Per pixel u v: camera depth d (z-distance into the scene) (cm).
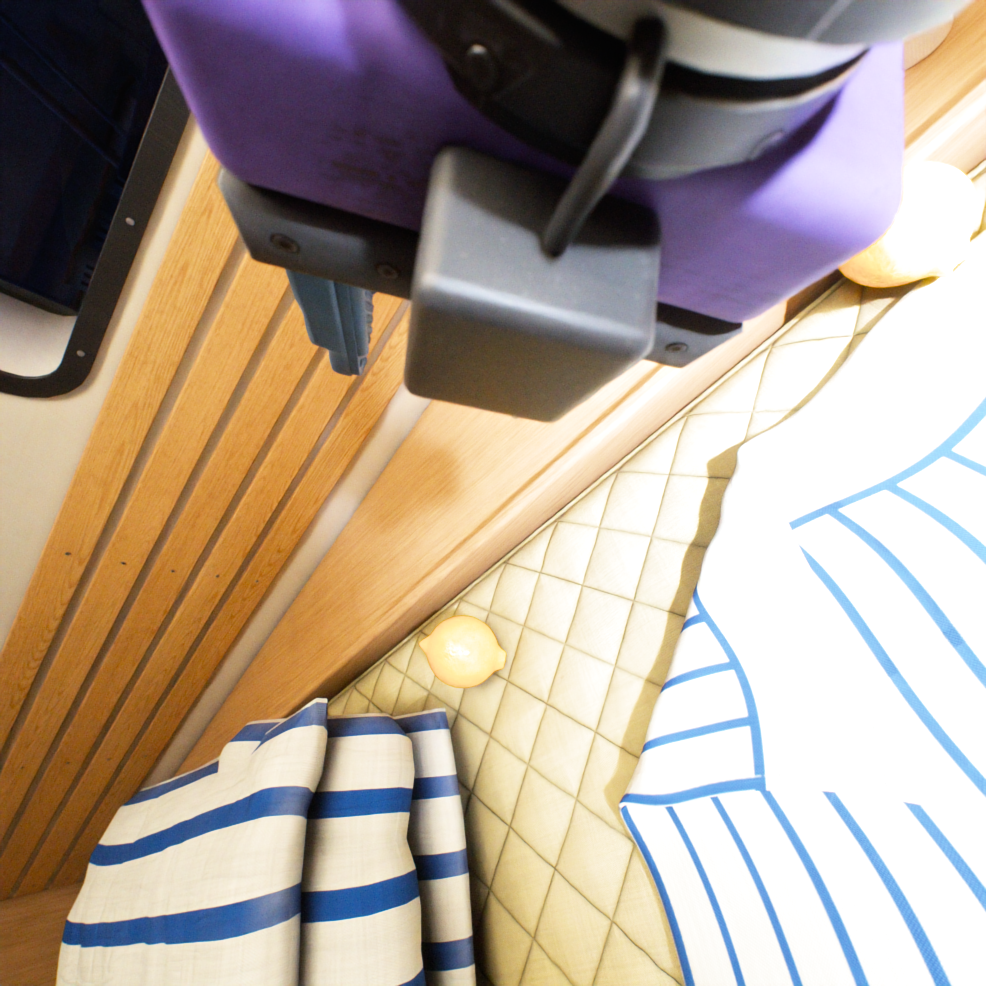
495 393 7.6
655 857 27.3
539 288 5.4
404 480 62.8
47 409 45.9
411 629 53.2
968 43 29.4
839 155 5.6
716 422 33.1
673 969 26.0
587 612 36.1
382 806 30.9
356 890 27.9
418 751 37.7
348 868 28.7
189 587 66.7
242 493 60.9
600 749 32.3
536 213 5.5
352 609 62.8
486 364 6.6
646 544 34.4
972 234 25.9
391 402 61.8
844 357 28.6
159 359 46.7
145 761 86.2
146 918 34.4
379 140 5.5
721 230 6.2
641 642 32.3
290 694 68.4
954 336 24.5
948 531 22.6
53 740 73.1
